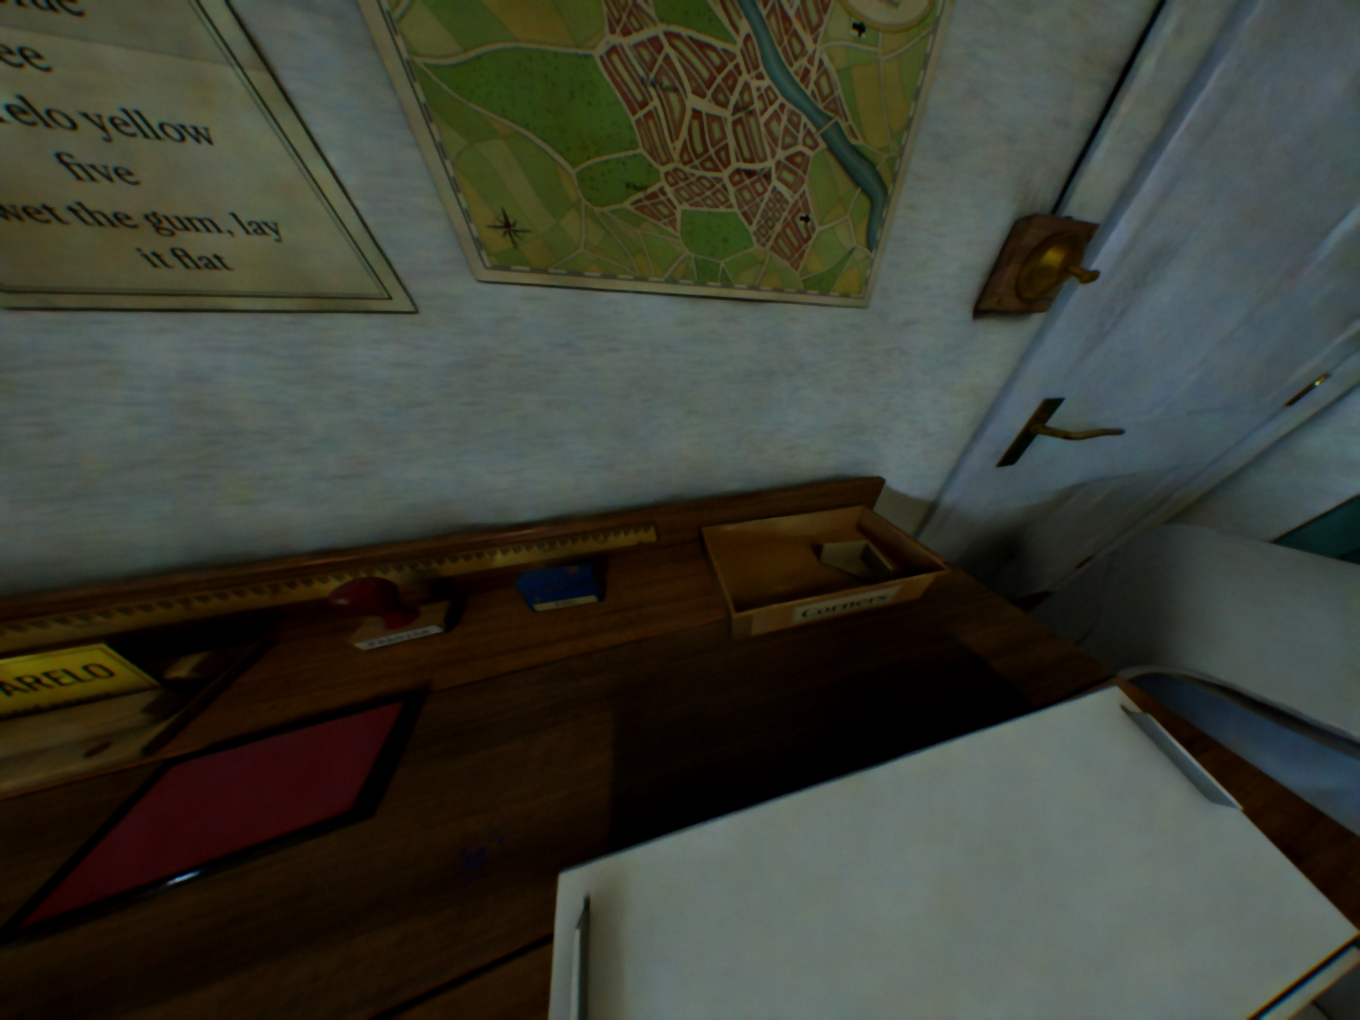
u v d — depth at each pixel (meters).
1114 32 0.210
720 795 0.169
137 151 0.138
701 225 0.211
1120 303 0.374
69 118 0.129
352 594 0.210
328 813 0.154
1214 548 0.402
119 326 0.168
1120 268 0.340
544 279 0.205
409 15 0.136
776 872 0.106
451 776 0.175
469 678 0.225
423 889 0.139
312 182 0.156
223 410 0.202
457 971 0.122
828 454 0.393
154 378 0.184
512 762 0.181
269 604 0.255
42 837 0.153
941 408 0.399
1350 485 0.821
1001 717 0.204
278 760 0.173
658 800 0.167
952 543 0.695
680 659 0.239
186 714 0.197
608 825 0.158
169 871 0.137
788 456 0.375
